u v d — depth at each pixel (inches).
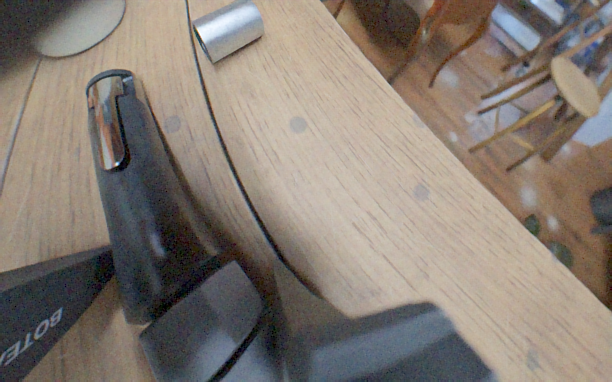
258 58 5.88
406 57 30.71
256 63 5.73
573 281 2.54
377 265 2.81
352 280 2.50
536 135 45.52
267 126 4.54
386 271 2.74
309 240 2.93
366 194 3.99
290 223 3.08
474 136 42.26
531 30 71.48
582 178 36.42
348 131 5.12
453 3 27.07
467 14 31.54
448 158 5.16
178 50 4.98
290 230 2.97
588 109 23.69
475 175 34.96
